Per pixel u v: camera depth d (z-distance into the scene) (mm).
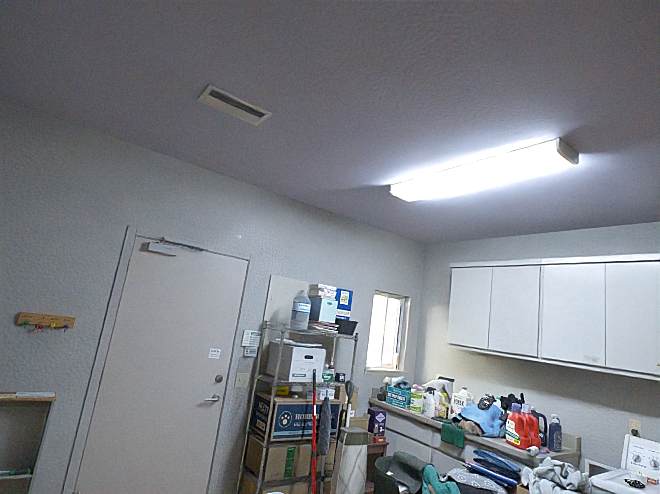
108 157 2769
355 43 1532
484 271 3656
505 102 1768
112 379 2676
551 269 3172
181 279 3003
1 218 2392
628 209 2789
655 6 1192
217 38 1615
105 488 2600
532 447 2700
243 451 3125
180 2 1447
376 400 3925
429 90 1760
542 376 3346
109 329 2680
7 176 2425
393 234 4425
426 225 3920
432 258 4613
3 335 2353
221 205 3240
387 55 1574
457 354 4054
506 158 2212
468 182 2533
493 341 3428
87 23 1633
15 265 2414
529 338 3187
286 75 1798
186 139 2663
